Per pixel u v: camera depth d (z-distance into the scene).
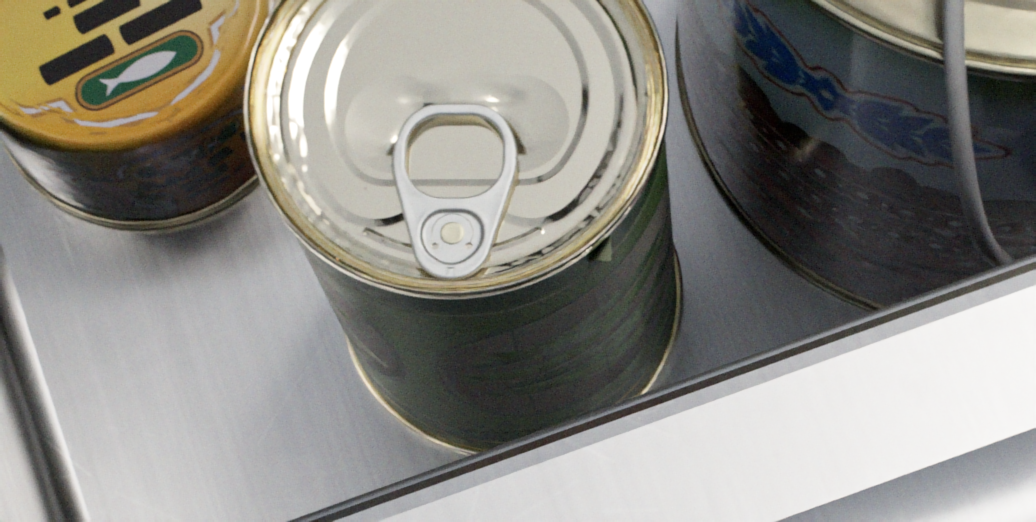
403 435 0.524
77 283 0.535
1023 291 0.293
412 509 0.289
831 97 0.434
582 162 0.424
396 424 0.524
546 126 0.427
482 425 0.500
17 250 0.538
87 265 0.536
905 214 0.470
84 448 0.526
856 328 0.294
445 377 0.469
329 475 0.522
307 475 0.522
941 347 0.292
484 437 0.509
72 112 0.500
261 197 0.539
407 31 0.432
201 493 0.522
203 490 0.522
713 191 0.535
